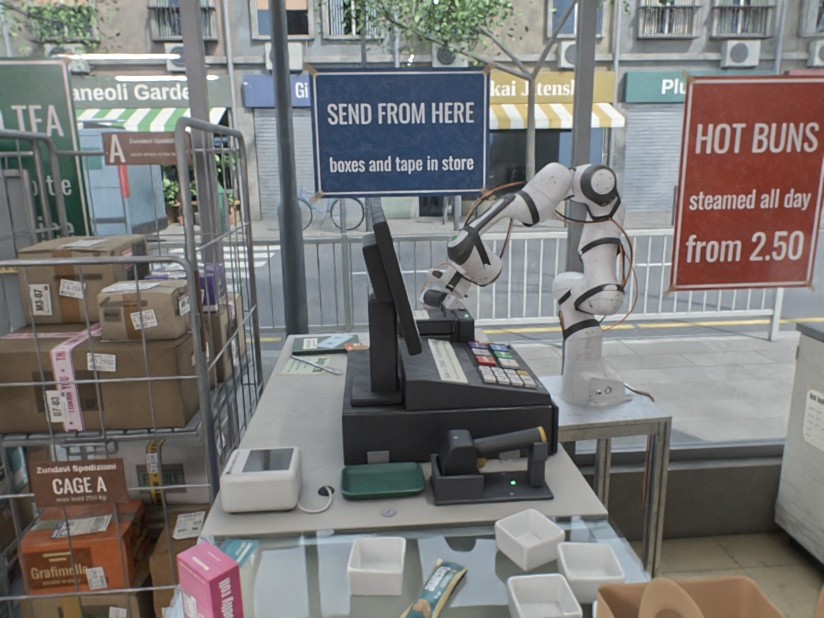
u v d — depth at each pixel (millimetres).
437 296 1785
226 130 1634
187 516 1664
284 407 1434
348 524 966
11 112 1949
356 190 2081
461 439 1028
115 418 1414
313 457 1188
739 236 2214
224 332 1706
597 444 2185
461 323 1403
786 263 2251
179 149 1236
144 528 1679
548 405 1152
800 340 2144
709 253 2221
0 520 1854
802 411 2146
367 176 2073
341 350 1834
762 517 2395
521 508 1002
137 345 1398
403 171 2078
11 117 1952
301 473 1071
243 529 958
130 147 1861
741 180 2167
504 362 1273
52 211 2028
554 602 780
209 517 992
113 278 1584
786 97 2111
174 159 1879
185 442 1757
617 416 1770
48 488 1352
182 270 1724
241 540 928
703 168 2148
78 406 1401
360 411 1139
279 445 1241
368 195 2088
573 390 1870
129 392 1401
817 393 2069
